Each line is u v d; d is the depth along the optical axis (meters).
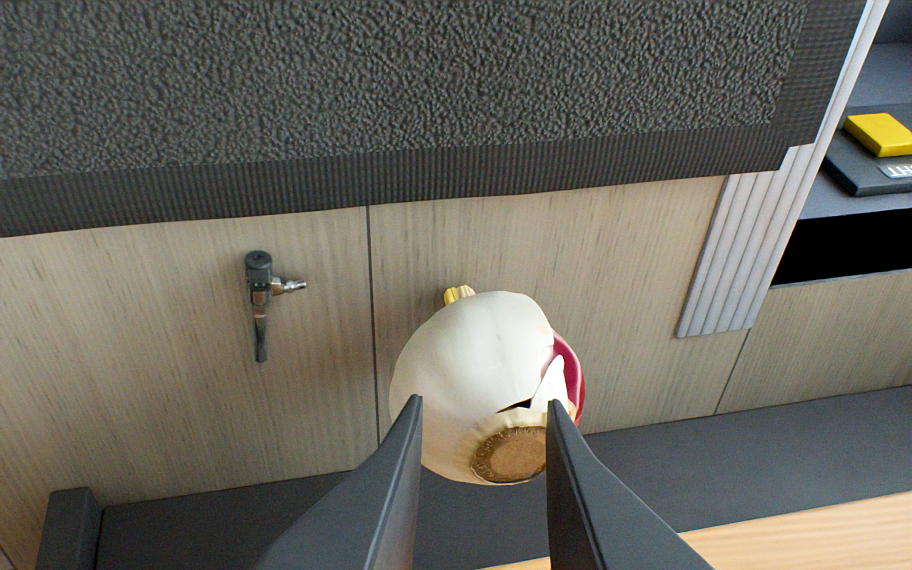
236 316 0.248
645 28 0.203
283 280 0.242
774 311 0.305
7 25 0.170
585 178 0.232
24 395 0.251
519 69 0.203
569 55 0.203
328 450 0.304
